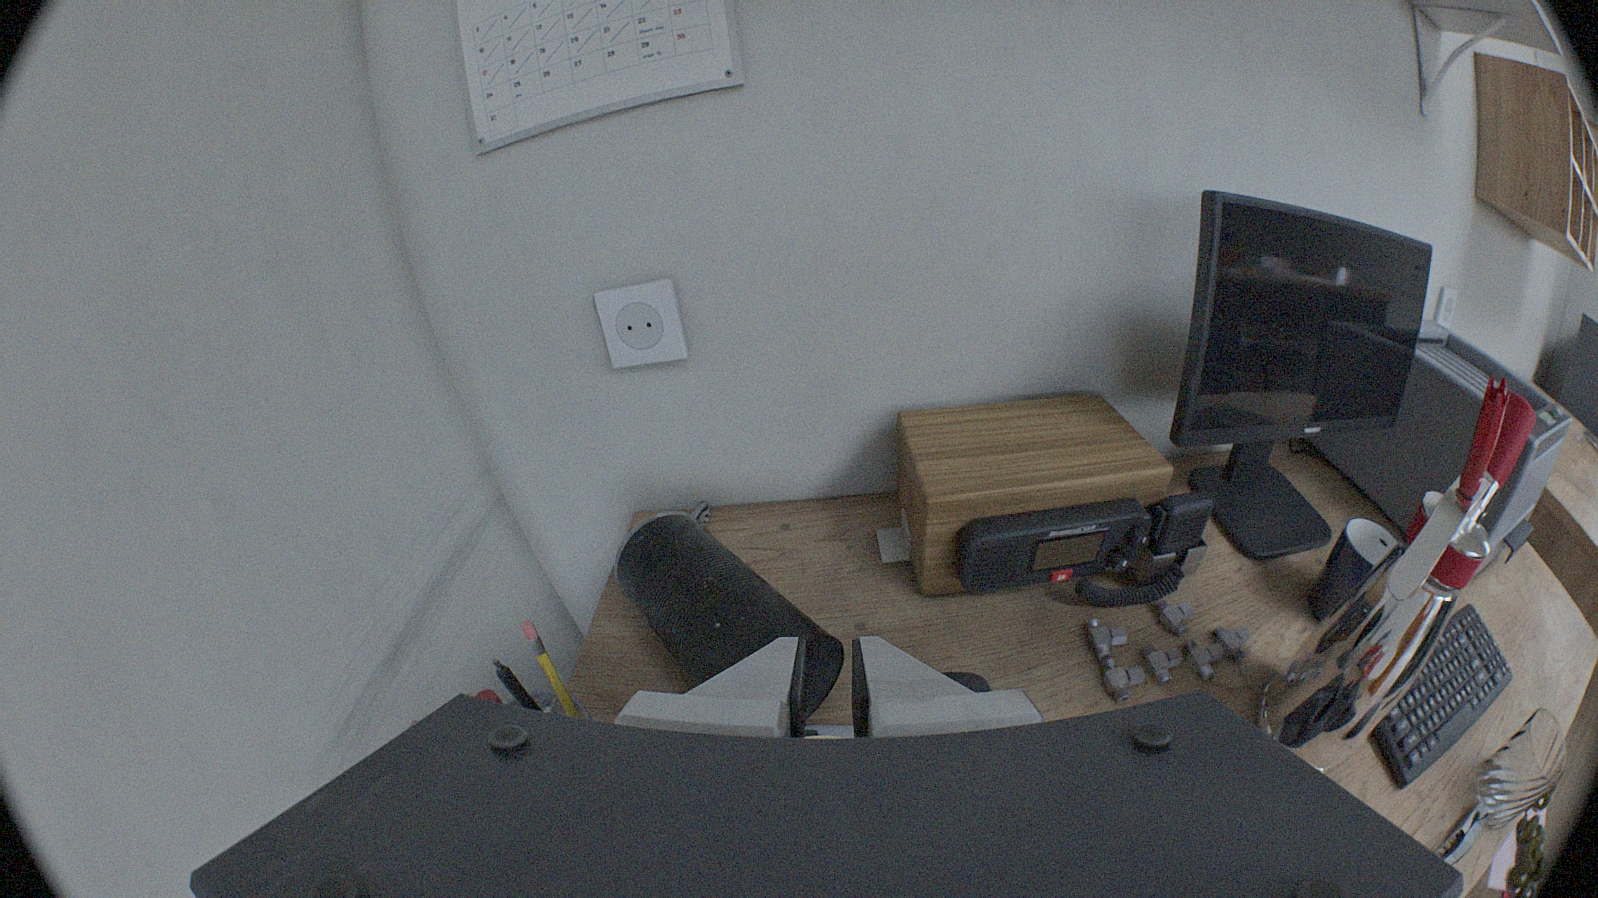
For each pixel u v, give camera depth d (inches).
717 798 1.98
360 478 14.51
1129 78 13.33
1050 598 16.47
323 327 12.82
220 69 5.79
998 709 2.86
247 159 8.22
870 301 18.69
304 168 10.82
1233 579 14.92
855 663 4.35
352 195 13.49
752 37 13.63
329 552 12.55
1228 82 12.52
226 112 6.73
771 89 14.64
